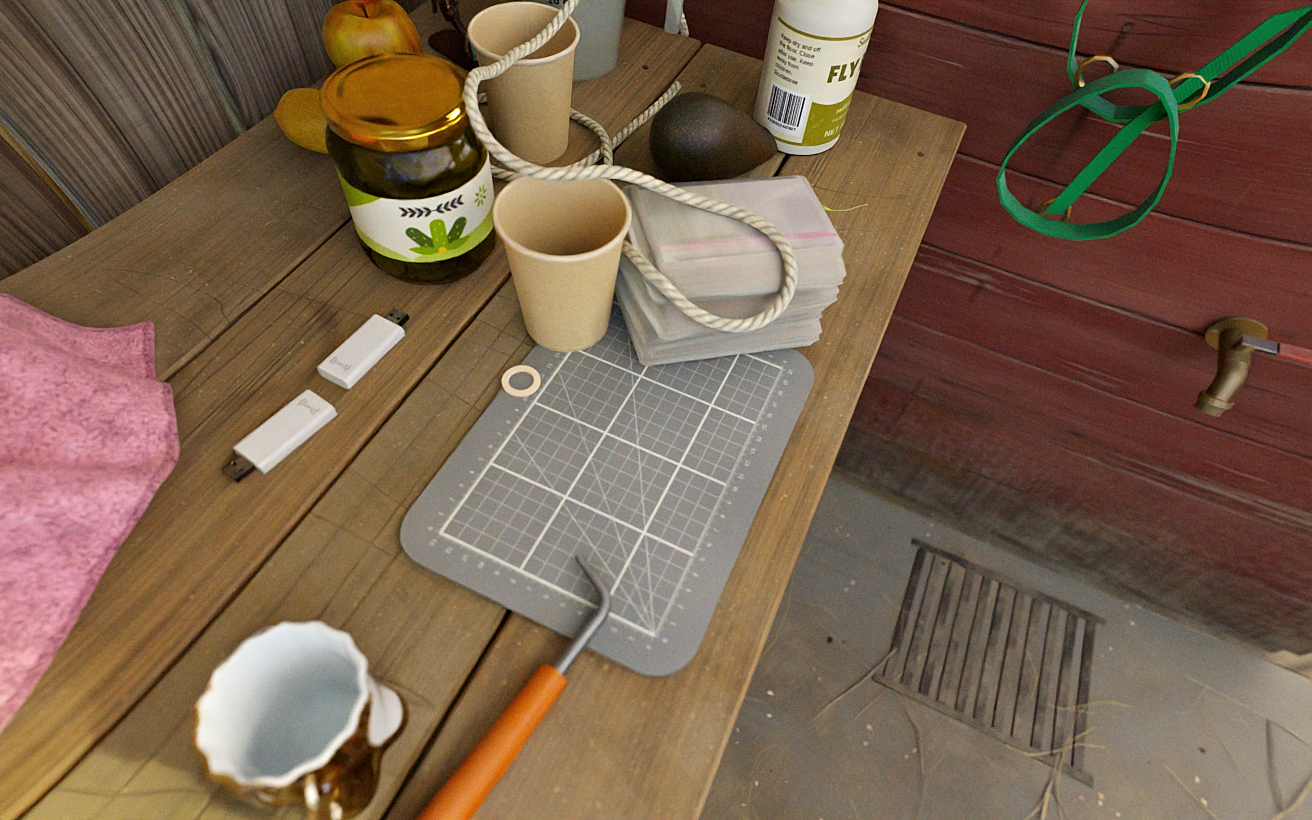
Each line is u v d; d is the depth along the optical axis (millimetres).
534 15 590
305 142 586
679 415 483
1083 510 1295
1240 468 1106
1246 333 945
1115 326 1019
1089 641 1367
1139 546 1303
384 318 507
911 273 1090
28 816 349
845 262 582
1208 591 1315
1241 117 803
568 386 490
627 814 356
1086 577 1443
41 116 576
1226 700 1336
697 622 406
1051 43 813
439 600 407
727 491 454
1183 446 1116
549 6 583
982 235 1002
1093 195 909
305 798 301
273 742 348
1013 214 853
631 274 491
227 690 312
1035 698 1305
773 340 512
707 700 388
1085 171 813
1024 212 864
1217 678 1355
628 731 377
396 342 502
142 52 615
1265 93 785
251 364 487
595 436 470
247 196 576
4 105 560
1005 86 859
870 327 545
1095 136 860
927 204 629
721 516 444
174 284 521
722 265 472
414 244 497
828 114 623
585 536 430
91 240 538
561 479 450
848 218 612
